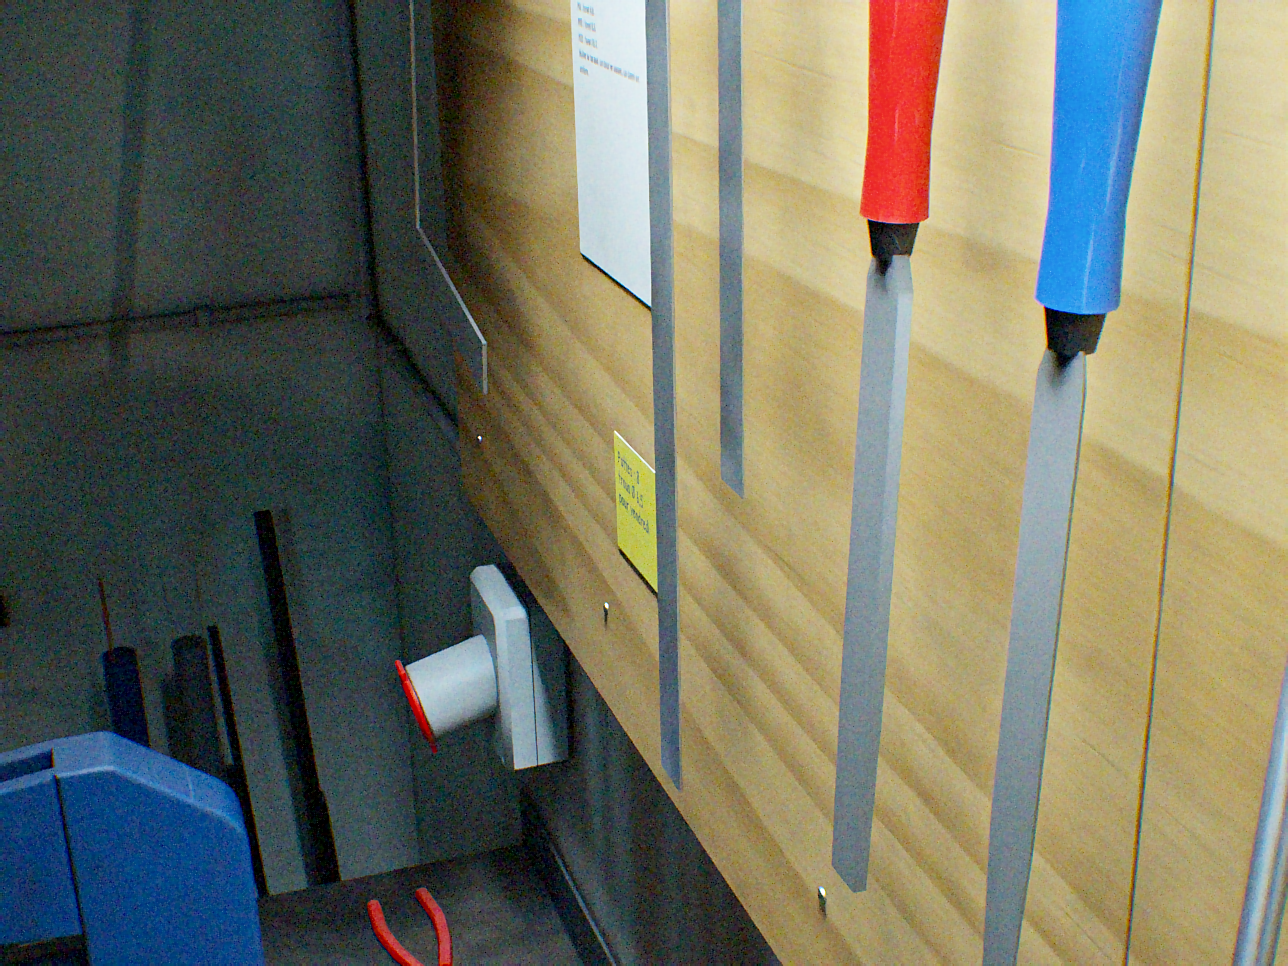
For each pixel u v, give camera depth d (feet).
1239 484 1.607
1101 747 1.905
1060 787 2.003
